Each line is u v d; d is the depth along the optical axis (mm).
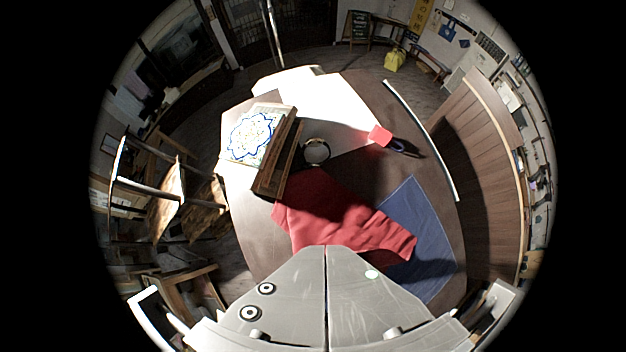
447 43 894
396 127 310
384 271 218
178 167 399
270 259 229
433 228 239
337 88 346
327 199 261
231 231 1019
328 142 295
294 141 264
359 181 272
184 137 1338
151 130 924
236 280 884
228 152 199
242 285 873
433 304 175
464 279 182
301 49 1846
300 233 234
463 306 473
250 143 199
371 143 295
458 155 864
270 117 212
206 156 1228
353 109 323
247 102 339
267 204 259
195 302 542
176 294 282
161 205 345
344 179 273
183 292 483
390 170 278
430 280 202
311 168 260
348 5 987
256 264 224
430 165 282
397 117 320
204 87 1201
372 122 312
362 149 291
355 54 1788
